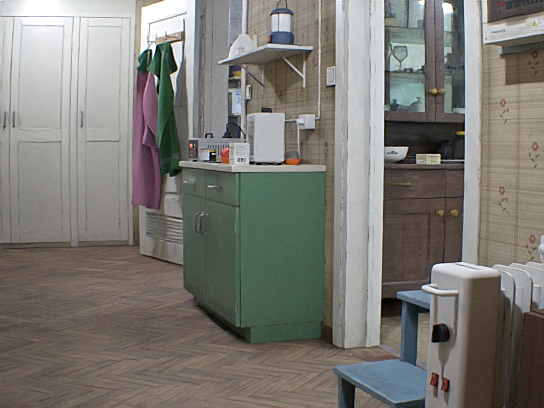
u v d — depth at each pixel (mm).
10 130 5730
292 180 3124
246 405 2338
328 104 3133
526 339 1410
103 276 4651
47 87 5816
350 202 3004
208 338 3189
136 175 5212
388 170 3481
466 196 2218
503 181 2069
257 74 3945
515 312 1574
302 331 3192
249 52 3402
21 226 5824
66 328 3277
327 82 3116
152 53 5212
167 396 2404
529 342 1401
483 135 2150
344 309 3036
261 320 3121
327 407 2327
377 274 3070
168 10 5168
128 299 3967
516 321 1573
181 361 2825
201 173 3518
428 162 3593
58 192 5914
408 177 3520
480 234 2175
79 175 5957
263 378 2632
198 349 3005
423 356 2922
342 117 2993
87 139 5959
